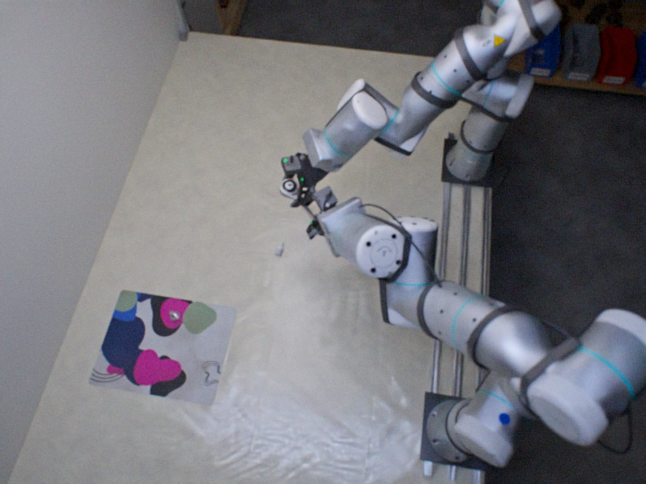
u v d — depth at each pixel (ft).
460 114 6.021
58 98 4.351
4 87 3.721
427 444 4.383
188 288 5.150
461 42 3.350
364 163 5.753
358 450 4.454
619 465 6.647
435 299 2.789
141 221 5.498
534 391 2.138
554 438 6.806
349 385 4.696
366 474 4.371
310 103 6.147
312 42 10.047
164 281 5.189
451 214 5.444
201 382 4.732
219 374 4.760
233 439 4.518
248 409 4.626
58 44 4.252
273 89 6.257
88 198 5.030
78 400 4.697
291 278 5.170
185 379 4.748
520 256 7.958
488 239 5.306
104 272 5.248
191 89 6.288
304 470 4.396
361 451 4.450
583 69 8.633
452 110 6.049
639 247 7.976
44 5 4.019
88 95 4.783
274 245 5.335
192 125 6.046
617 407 2.026
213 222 5.472
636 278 7.755
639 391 2.091
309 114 6.075
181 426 4.576
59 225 4.620
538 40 3.303
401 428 4.524
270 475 4.385
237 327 4.961
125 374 4.781
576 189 8.456
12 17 3.703
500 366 2.354
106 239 5.414
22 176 4.044
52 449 4.519
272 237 5.376
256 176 5.713
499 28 3.244
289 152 5.844
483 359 2.461
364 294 5.077
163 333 4.944
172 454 4.477
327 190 3.492
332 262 5.235
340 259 5.248
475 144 5.016
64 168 4.574
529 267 7.875
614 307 7.567
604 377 2.036
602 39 8.549
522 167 8.669
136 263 5.284
